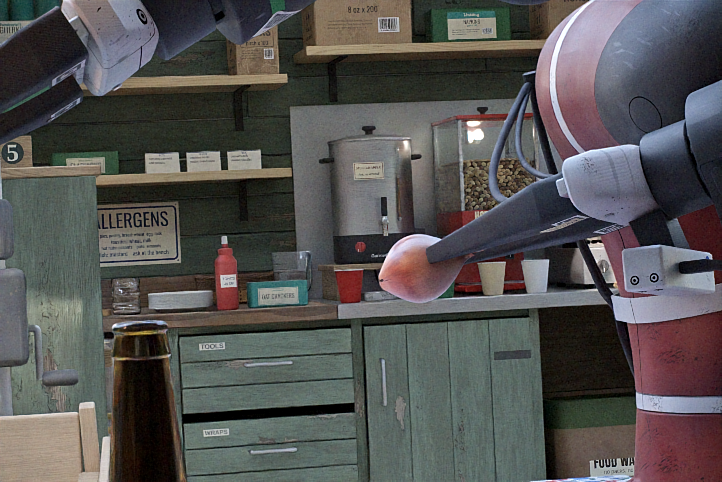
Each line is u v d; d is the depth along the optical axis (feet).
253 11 2.994
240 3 2.971
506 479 17.209
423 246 3.878
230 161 18.456
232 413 18.780
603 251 17.797
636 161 3.601
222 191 19.005
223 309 16.830
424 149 19.356
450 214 18.188
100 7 2.806
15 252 11.196
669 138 3.605
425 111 19.360
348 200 17.961
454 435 17.120
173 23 2.980
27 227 11.209
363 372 17.028
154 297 16.808
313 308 16.845
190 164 18.316
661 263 3.521
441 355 17.102
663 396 4.440
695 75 3.739
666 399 4.427
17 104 2.844
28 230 11.210
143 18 2.885
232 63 18.554
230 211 19.020
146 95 18.865
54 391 11.234
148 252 18.853
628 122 3.896
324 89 19.203
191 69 18.950
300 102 19.156
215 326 16.786
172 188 18.911
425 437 17.070
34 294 11.215
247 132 19.052
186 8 2.980
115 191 18.805
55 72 2.781
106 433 11.290
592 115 4.079
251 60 18.339
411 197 18.170
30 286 11.211
